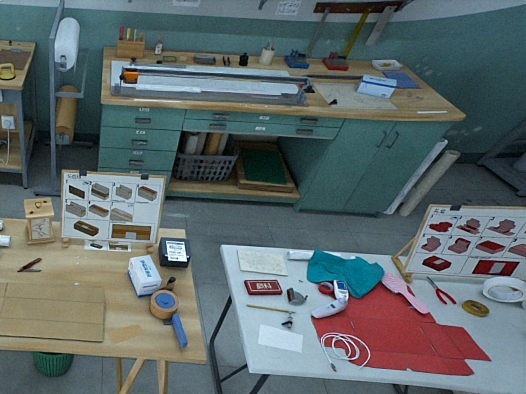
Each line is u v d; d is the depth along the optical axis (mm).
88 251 1954
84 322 1679
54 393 2301
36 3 3183
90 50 3399
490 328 1794
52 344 1615
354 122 2825
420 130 2846
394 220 3384
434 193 3638
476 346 1727
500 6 3156
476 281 1964
